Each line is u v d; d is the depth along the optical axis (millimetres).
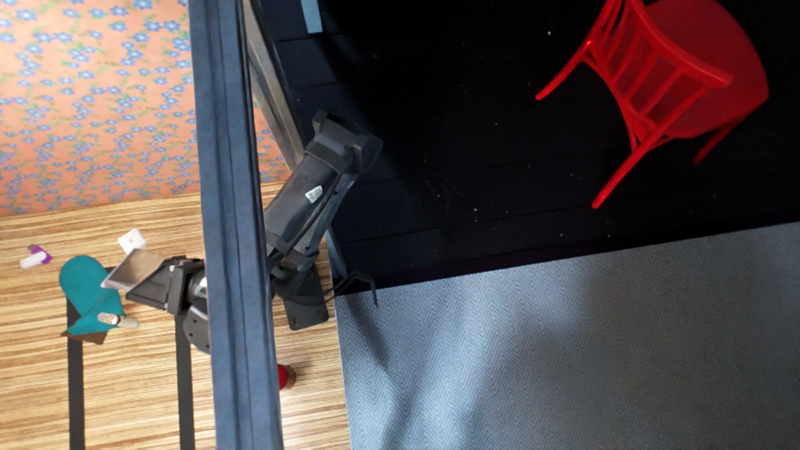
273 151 1016
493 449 1861
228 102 461
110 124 841
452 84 2204
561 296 1996
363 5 2284
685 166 2139
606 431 1884
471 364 1929
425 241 2041
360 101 2176
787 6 2327
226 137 462
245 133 455
